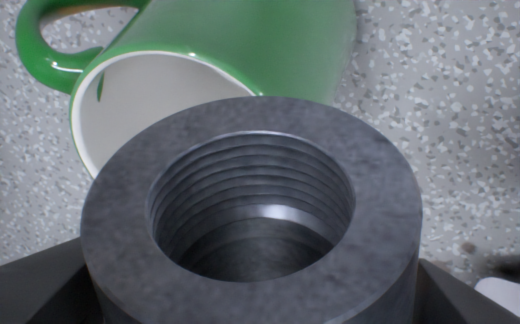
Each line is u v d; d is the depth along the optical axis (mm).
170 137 127
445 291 124
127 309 104
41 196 449
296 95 254
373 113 350
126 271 108
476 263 385
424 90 336
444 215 373
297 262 145
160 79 323
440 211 372
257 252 145
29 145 426
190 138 127
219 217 139
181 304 104
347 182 121
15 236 478
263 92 241
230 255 144
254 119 129
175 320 102
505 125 334
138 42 244
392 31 323
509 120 332
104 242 112
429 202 371
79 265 118
